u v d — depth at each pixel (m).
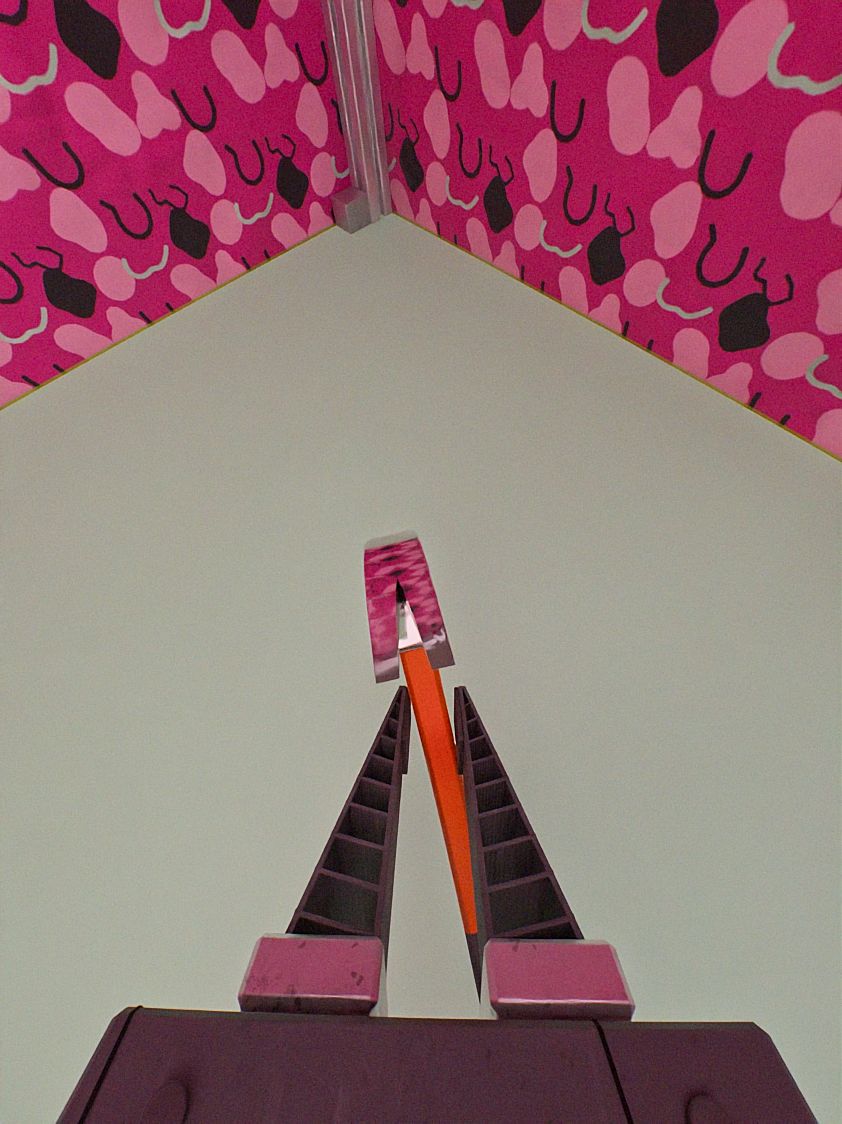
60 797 0.282
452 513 0.362
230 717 0.299
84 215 0.394
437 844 0.259
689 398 0.403
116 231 0.418
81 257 0.413
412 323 0.473
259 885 0.255
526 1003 0.072
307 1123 0.052
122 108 0.364
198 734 0.295
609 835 0.256
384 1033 0.060
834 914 0.233
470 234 0.503
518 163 0.404
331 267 0.529
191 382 0.452
